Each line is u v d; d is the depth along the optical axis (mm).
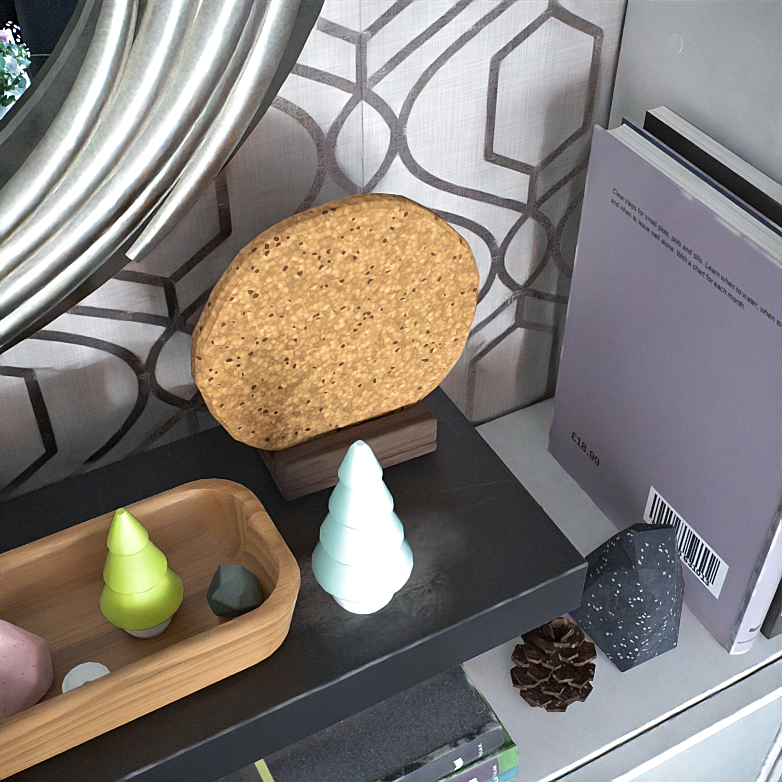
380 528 539
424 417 650
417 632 573
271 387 600
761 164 635
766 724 758
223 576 560
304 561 606
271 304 562
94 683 499
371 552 541
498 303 818
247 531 578
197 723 534
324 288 571
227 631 519
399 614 581
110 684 499
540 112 720
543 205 776
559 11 676
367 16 612
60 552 561
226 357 571
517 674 688
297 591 540
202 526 598
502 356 859
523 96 704
